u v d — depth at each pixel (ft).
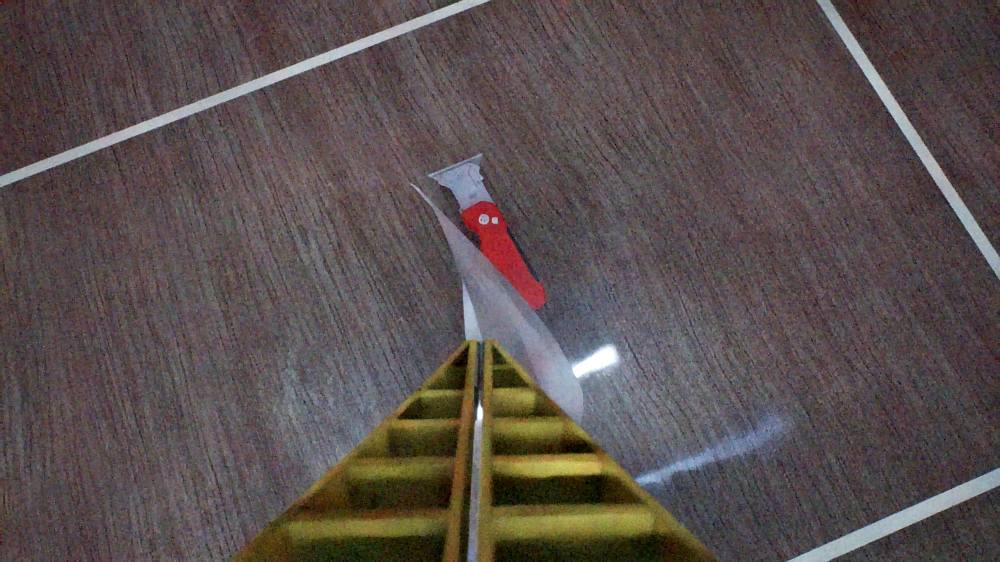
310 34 1.606
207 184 1.512
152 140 1.551
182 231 1.485
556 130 1.503
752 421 1.310
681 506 1.275
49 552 1.314
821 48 1.523
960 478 1.263
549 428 0.346
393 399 1.359
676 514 1.272
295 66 1.583
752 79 1.511
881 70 1.500
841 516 1.256
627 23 1.568
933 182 1.423
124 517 1.325
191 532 1.310
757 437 1.302
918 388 1.311
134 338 1.423
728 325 1.364
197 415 1.372
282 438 1.350
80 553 1.311
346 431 1.347
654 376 1.344
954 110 1.465
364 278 1.432
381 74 1.566
